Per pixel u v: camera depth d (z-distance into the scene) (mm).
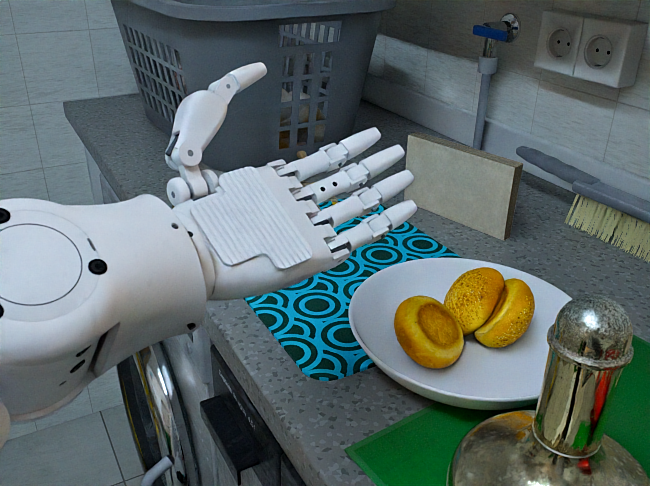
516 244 844
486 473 416
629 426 542
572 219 895
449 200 896
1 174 1441
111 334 295
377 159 441
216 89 380
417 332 565
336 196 978
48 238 272
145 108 1298
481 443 440
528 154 953
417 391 530
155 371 1020
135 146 1171
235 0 1414
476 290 608
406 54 1333
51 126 1449
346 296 717
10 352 247
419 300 594
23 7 1325
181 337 898
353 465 503
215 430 721
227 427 724
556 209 946
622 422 546
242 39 912
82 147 1502
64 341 256
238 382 705
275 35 932
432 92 1284
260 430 652
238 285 351
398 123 1321
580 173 888
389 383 591
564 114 1007
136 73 1256
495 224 851
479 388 570
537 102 1050
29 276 260
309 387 585
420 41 1283
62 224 279
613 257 816
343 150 440
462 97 1209
